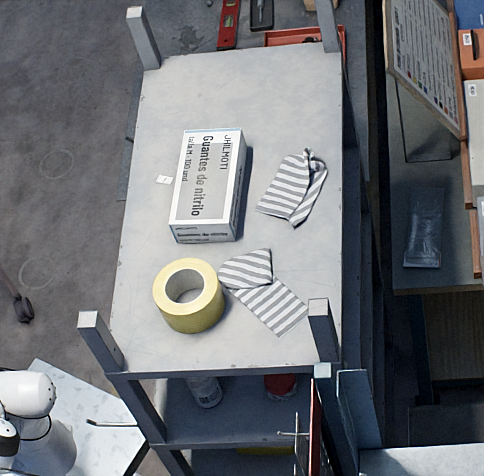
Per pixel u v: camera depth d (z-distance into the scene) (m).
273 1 3.441
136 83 3.357
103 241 4.143
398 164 3.073
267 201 2.264
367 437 1.695
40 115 4.573
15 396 2.441
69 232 4.199
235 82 2.471
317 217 2.225
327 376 1.879
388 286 3.798
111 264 4.078
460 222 2.928
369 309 2.792
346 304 2.486
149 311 2.179
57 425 2.716
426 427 2.712
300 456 2.022
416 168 3.054
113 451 2.747
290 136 2.354
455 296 3.482
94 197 4.270
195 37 3.418
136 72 3.383
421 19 2.999
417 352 3.186
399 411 3.533
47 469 2.699
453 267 2.857
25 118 4.581
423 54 2.922
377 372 3.091
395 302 3.758
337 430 2.050
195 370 2.088
